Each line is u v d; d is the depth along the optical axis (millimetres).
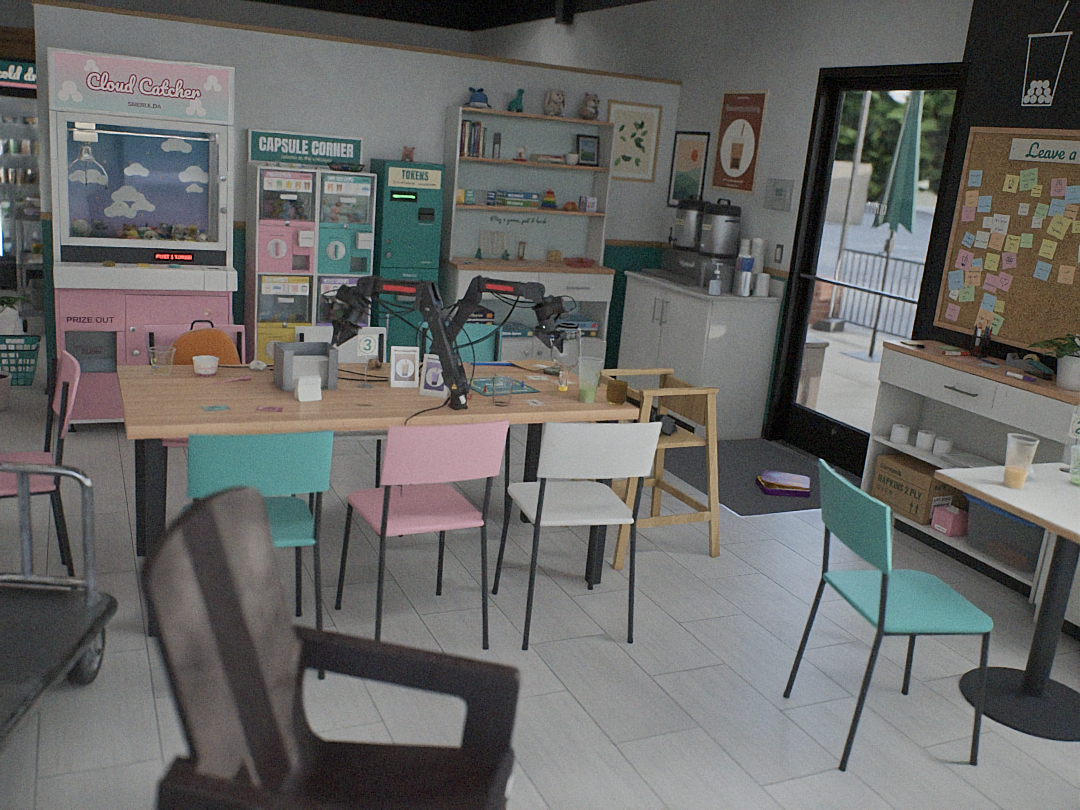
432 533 4305
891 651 3615
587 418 3670
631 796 2666
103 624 2771
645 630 3605
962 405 4416
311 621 3447
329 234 5832
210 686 1816
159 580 1695
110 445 5041
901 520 4793
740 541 4535
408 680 2195
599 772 2757
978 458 4627
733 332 5971
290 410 3320
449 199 6345
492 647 3384
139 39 5527
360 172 5907
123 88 4825
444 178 6419
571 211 6643
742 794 2717
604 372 4286
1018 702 3280
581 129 6758
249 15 9666
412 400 3583
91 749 2653
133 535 4006
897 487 4831
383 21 10207
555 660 3337
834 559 4425
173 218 5806
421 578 3860
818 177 5828
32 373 6204
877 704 3243
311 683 3065
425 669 2187
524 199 6511
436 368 3657
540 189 6750
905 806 2728
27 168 9125
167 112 4935
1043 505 3047
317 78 5978
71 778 2531
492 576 3935
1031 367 4301
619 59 7781
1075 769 2975
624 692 3178
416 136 6323
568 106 6699
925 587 3066
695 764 2833
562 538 4382
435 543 4203
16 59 8341
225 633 1896
